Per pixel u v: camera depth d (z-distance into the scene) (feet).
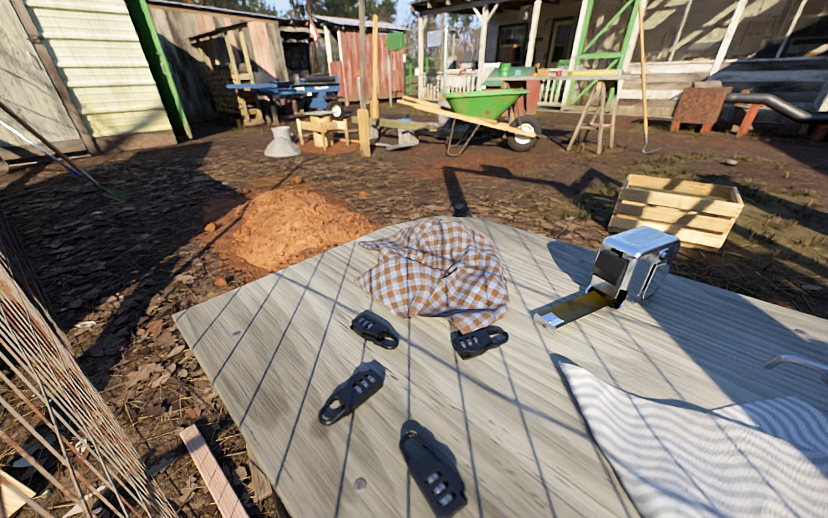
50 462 2.650
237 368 0.930
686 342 0.977
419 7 28.918
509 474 0.669
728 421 0.722
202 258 5.645
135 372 3.400
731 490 0.605
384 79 35.221
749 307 1.112
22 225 7.158
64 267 5.481
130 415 3.007
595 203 7.515
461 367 0.914
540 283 1.266
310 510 0.621
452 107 11.345
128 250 5.930
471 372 0.898
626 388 0.842
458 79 31.813
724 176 9.062
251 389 0.866
